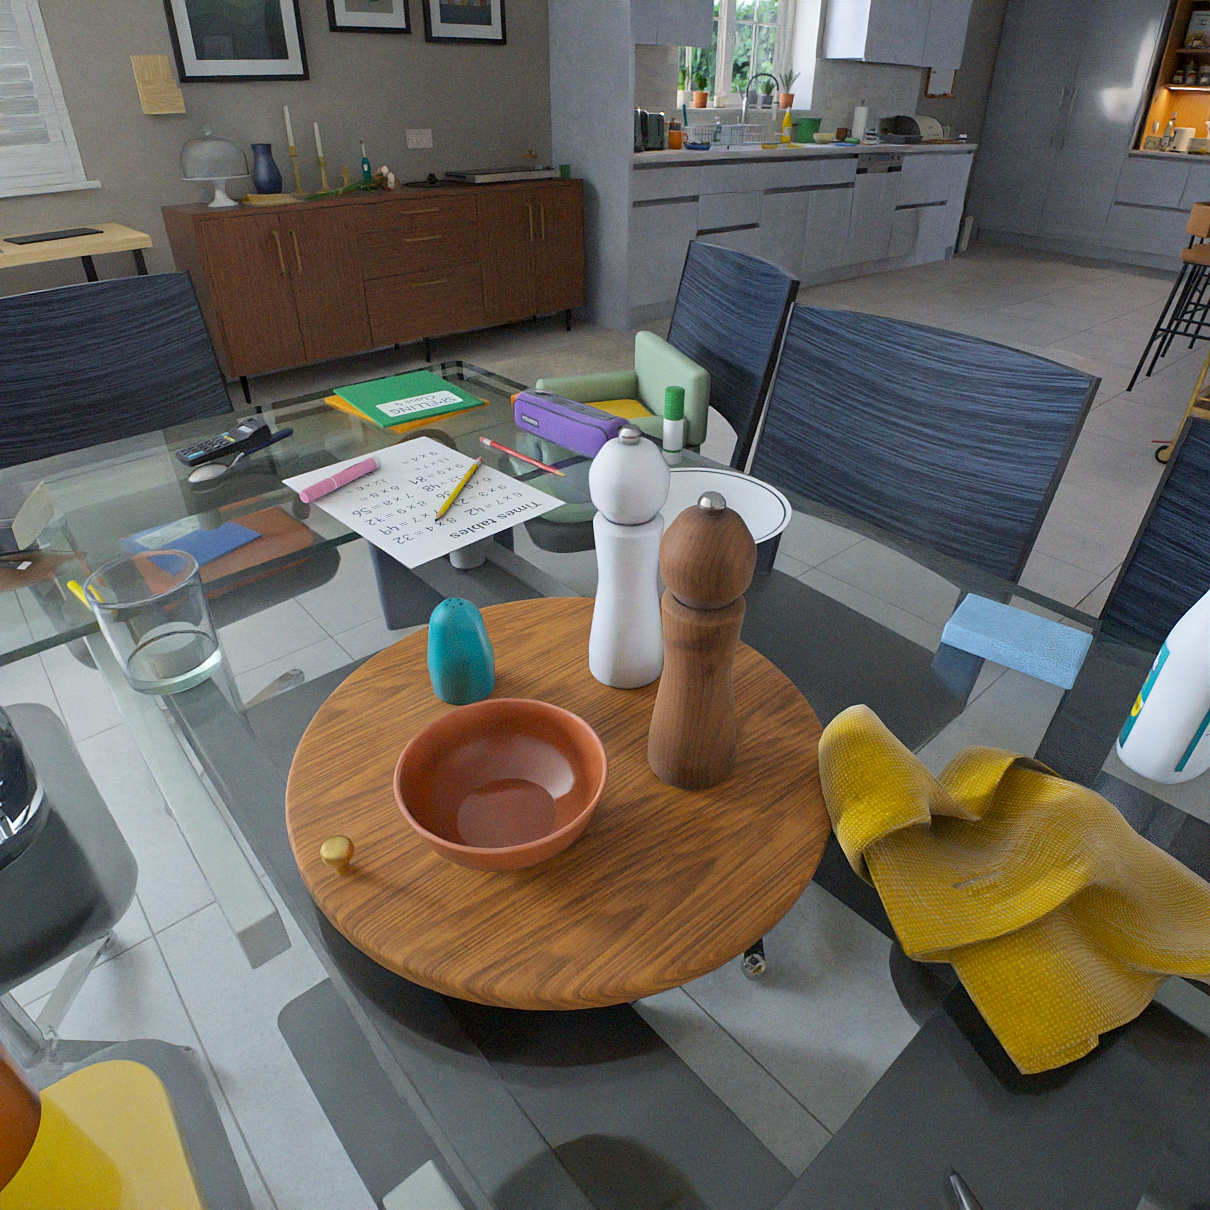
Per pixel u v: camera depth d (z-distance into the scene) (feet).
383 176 11.355
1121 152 21.019
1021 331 15.012
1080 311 16.617
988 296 17.701
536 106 13.683
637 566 1.688
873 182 17.873
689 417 4.833
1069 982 1.270
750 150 14.820
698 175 14.315
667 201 14.288
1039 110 22.142
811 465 4.003
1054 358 13.450
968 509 3.411
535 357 13.156
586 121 13.361
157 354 4.752
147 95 9.686
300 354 11.334
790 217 16.483
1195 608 1.624
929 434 3.537
